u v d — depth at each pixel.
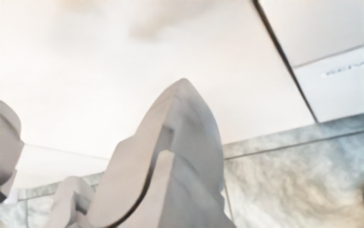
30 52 0.275
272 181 0.702
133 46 0.281
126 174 0.067
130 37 0.268
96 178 0.984
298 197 0.669
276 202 0.690
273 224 0.686
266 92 0.416
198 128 0.083
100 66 0.310
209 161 0.079
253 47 0.303
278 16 0.259
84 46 0.274
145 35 0.267
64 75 0.320
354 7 0.257
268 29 0.297
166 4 0.232
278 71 0.359
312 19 0.268
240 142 0.757
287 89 0.413
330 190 0.639
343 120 0.648
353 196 0.617
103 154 0.661
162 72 0.334
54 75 0.318
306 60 0.339
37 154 0.609
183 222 0.054
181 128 0.077
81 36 0.260
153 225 0.050
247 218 0.718
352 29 0.289
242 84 0.384
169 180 0.056
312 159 0.667
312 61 0.351
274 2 0.242
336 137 0.650
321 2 0.247
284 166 0.694
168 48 0.290
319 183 0.652
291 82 0.393
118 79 0.340
